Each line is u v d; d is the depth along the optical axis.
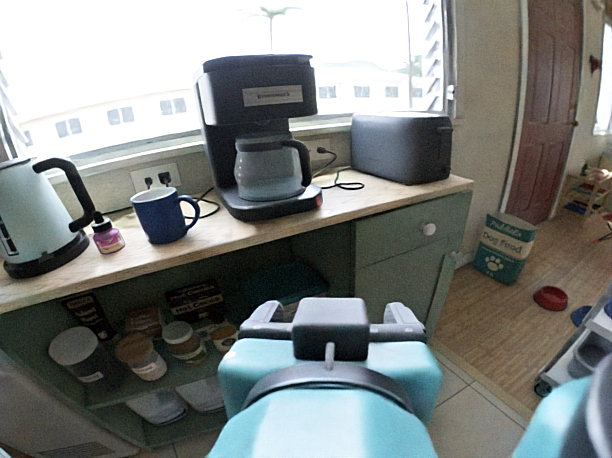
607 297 0.522
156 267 0.436
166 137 0.656
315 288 0.735
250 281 0.787
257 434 0.067
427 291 0.858
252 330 0.151
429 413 0.108
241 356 0.122
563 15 1.045
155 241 0.472
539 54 1.095
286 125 0.615
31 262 0.393
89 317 0.655
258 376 0.112
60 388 0.467
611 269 1.357
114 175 0.630
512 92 1.119
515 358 0.958
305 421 0.071
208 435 0.786
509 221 1.356
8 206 0.348
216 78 0.383
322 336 0.116
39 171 0.386
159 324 0.721
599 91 1.617
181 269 0.815
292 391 0.087
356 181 0.733
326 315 0.125
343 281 0.706
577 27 1.150
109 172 0.621
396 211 0.607
